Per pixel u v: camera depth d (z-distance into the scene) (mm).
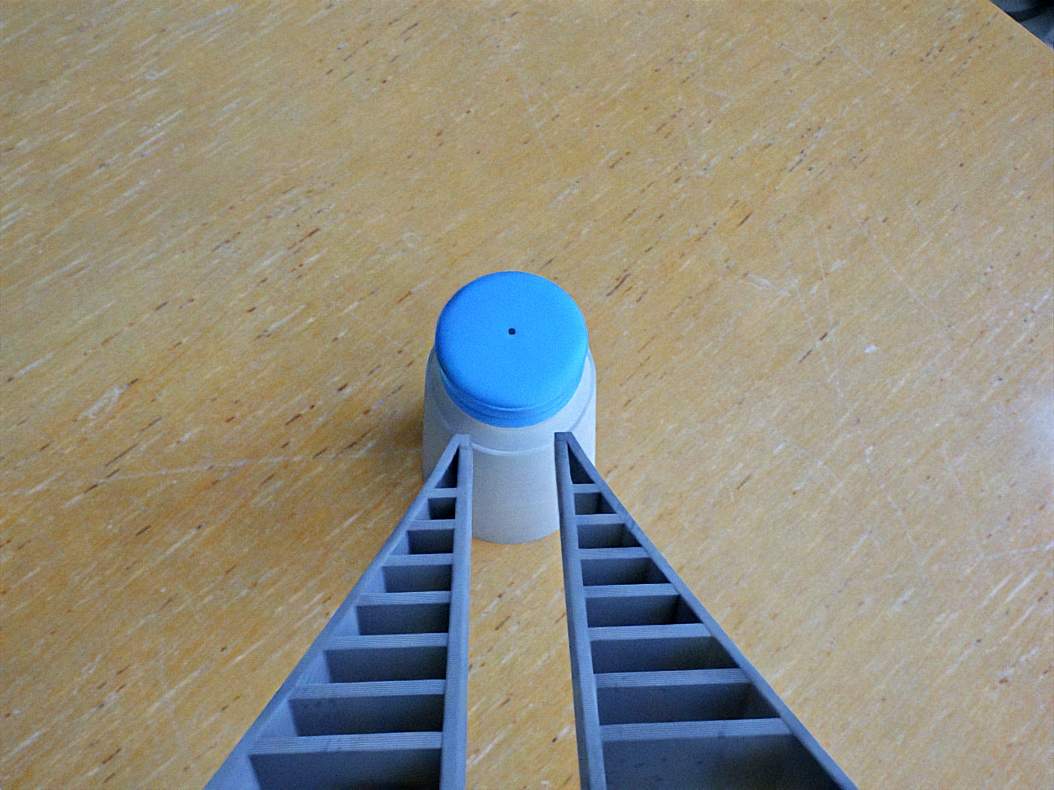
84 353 330
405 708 147
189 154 363
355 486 315
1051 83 391
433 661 155
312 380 329
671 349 338
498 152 368
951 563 312
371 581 166
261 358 331
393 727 150
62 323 334
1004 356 342
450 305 222
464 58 386
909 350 341
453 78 381
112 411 322
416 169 364
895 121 381
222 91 375
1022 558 313
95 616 296
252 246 348
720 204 363
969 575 310
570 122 375
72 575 300
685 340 340
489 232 354
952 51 396
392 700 145
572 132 373
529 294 222
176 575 301
